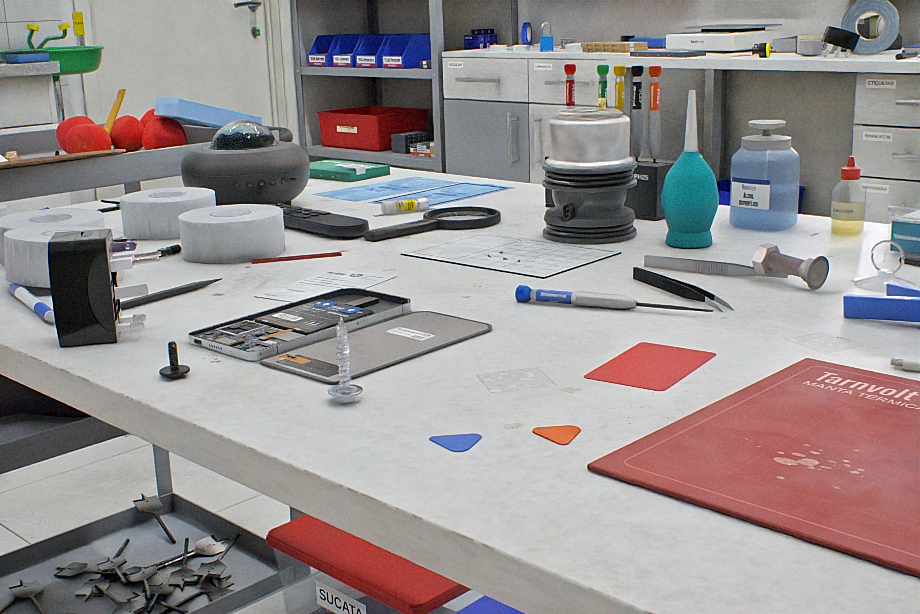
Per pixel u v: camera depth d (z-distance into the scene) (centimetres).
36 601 178.1
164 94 397.6
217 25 408.3
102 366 74.8
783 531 48.6
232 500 245.0
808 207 334.5
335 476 56.2
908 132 257.7
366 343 77.2
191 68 403.6
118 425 70.5
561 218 107.3
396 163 397.4
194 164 125.8
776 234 107.9
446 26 421.5
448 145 376.9
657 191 115.1
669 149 342.0
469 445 59.3
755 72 337.4
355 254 105.4
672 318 81.4
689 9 348.5
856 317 79.4
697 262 94.2
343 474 56.4
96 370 74.0
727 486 52.7
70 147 165.9
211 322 84.3
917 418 60.2
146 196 117.9
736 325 79.1
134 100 389.8
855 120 265.8
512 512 51.6
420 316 83.3
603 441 59.4
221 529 200.0
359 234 112.1
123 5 381.3
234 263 103.2
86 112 370.5
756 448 56.9
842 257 97.9
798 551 47.2
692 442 58.0
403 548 52.7
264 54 424.6
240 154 124.8
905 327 77.4
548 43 346.9
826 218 114.6
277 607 160.7
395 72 388.1
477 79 355.8
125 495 249.4
